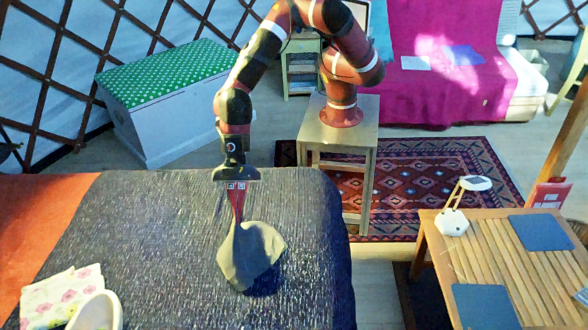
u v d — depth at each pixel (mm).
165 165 2610
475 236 1512
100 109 2847
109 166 2624
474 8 2881
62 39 2471
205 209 1407
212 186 1500
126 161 2659
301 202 1416
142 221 1373
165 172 1584
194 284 1169
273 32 1221
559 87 3201
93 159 2690
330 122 1811
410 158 2563
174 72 2539
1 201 1493
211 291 1148
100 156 2713
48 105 2523
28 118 2434
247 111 1083
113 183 1533
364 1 1456
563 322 1233
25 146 2455
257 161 2606
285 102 3180
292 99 3212
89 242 1308
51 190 1527
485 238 1493
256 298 1125
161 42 3028
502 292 1303
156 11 2896
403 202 2259
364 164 2314
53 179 1579
